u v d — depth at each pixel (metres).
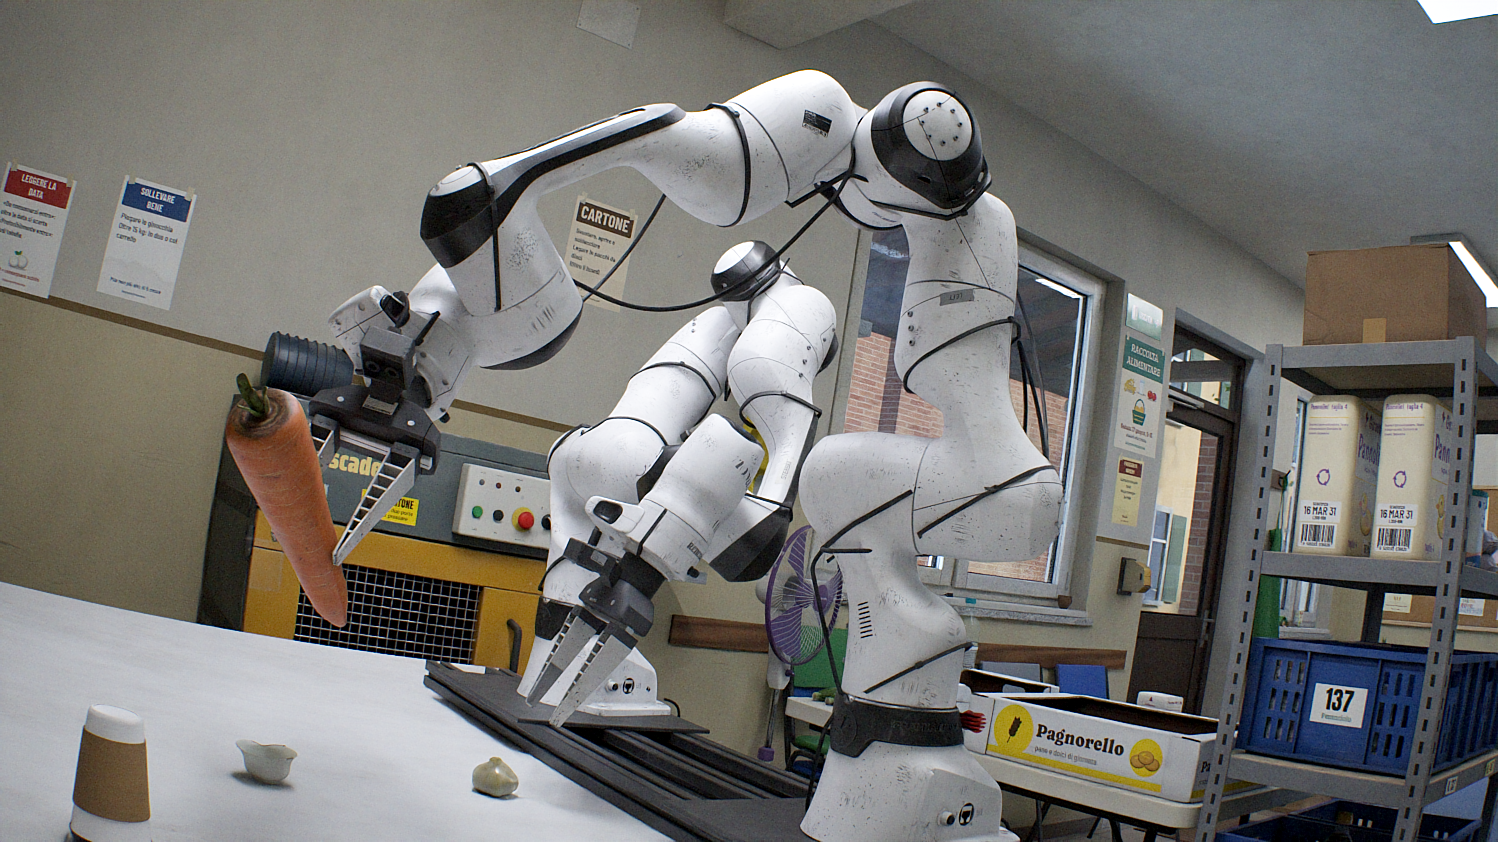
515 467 2.377
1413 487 1.717
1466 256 4.816
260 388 2.335
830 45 3.788
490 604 2.324
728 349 1.588
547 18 3.098
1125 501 4.831
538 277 0.931
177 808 0.735
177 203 2.414
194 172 2.443
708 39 3.462
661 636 3.303
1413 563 1.632
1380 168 4.200
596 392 3.191
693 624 3.361
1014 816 4.342
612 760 1.187
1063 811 4.558
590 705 1.424
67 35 2.192
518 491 2.331
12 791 0.618
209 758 0.900
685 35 3.407
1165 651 5.444
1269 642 1.870
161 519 2.373
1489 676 1.986
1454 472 1.605
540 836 0.954
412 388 0.893
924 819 0.945
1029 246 4.581
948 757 0.979
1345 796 1.613
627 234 3.266
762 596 3.171
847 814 0.950
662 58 3.352
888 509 1.006
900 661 0.972
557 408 3.109
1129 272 4.890
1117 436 4.795
